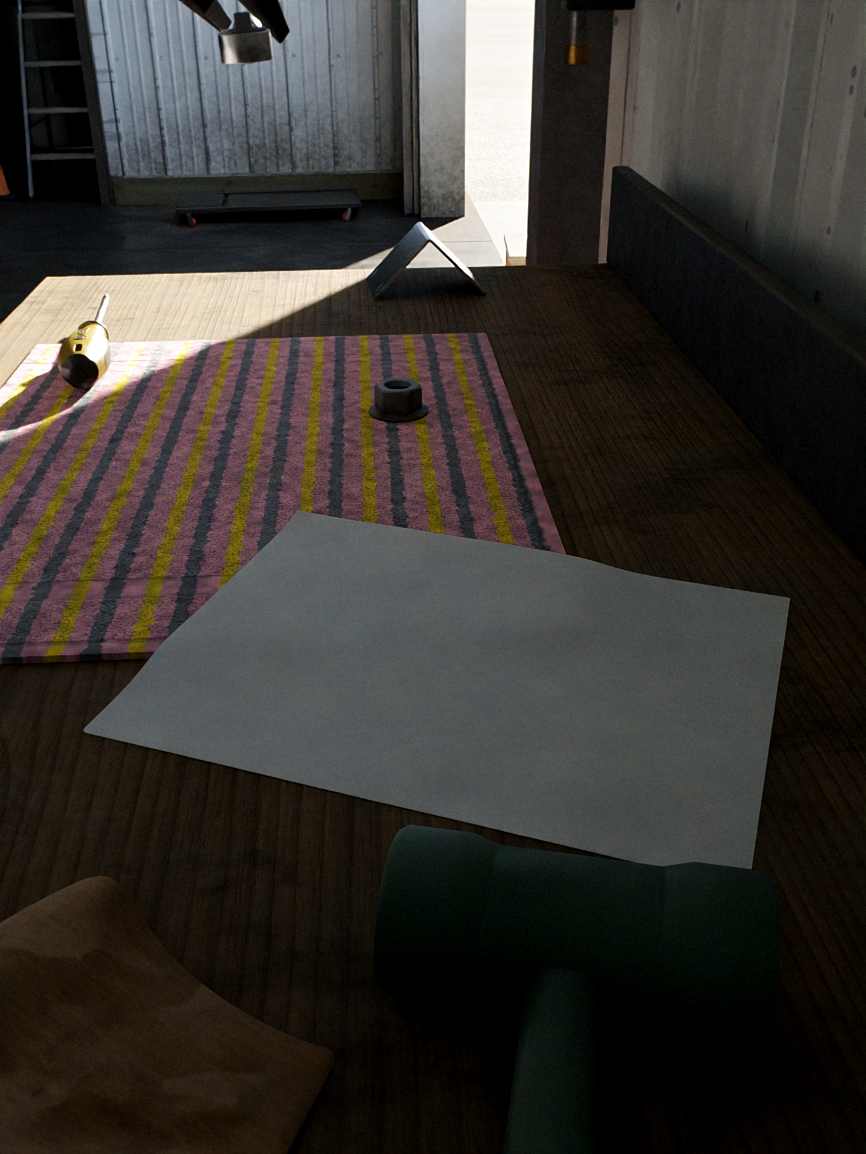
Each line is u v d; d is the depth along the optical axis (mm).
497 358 918
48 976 309
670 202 979
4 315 4176
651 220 1009
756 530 638
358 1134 311
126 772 453
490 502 665
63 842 417
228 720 482
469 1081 326
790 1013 346
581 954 318
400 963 326
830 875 397
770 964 307
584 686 501
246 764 455
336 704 492
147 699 496
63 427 781
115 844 416
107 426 781
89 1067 295
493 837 417
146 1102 296
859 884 393
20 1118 275
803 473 677
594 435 767
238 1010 338
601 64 1340
